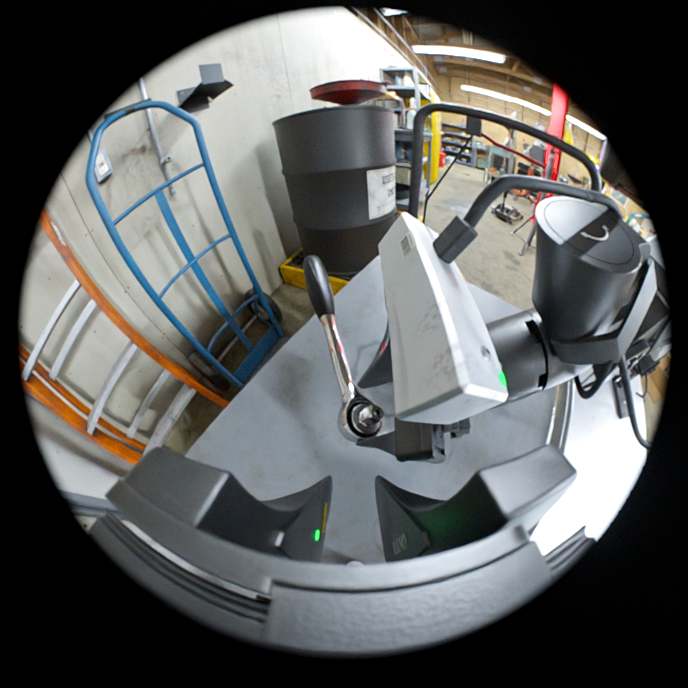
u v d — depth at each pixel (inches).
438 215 74.39
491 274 50.41
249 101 19.72
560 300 2.19
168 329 29.44
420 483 7.93
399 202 65.07
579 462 4.87
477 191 102.86
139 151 10.70
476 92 91.59
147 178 14.91
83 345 13.38
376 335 13.22
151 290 16.47
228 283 39.20
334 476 8.63
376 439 5.67
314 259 11.35
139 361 24.70
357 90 16.70
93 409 11.31
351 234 36.74
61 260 6.87
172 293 28.26
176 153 16.59
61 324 8.89
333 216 33.78
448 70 78.18
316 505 2.64
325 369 12.17
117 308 18.87
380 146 25.03
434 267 2.51
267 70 15.73
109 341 18.35
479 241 61.32
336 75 28.18
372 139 23.42
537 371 3.34
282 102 25.23
